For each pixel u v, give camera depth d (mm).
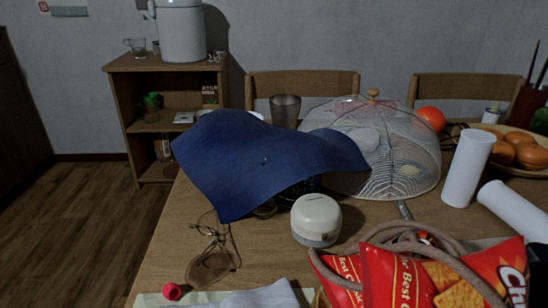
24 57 1663
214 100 1722
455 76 1062
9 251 1342
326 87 1087
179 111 1781
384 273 231
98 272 1253
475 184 535
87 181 1803
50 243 1385
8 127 1591
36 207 1596
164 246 470
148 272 428
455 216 538
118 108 1501
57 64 1691
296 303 371
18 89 1660
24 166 1695
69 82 1743
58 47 1648
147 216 1550
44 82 1735
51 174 1861
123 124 1544
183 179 625
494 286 239
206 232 497
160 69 1394
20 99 1673
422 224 371
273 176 477
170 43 1387
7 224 1486
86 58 1684
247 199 501
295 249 469
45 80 1730
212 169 509
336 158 511
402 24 1688
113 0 1553
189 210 543
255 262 447
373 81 1840
